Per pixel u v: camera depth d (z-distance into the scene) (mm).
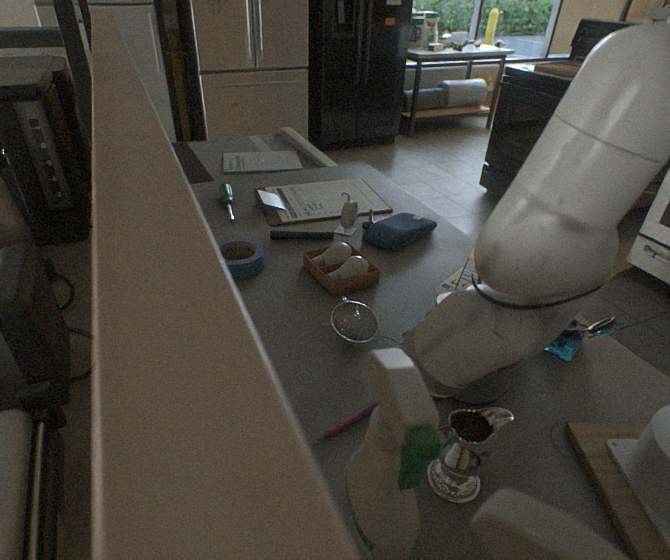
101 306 212
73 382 664
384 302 819
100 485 139
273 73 3694
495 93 4889
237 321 205
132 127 453
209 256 251
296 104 3904
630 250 2607
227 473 143
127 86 610
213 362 183
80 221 975
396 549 360
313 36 3878
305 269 904
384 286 861
